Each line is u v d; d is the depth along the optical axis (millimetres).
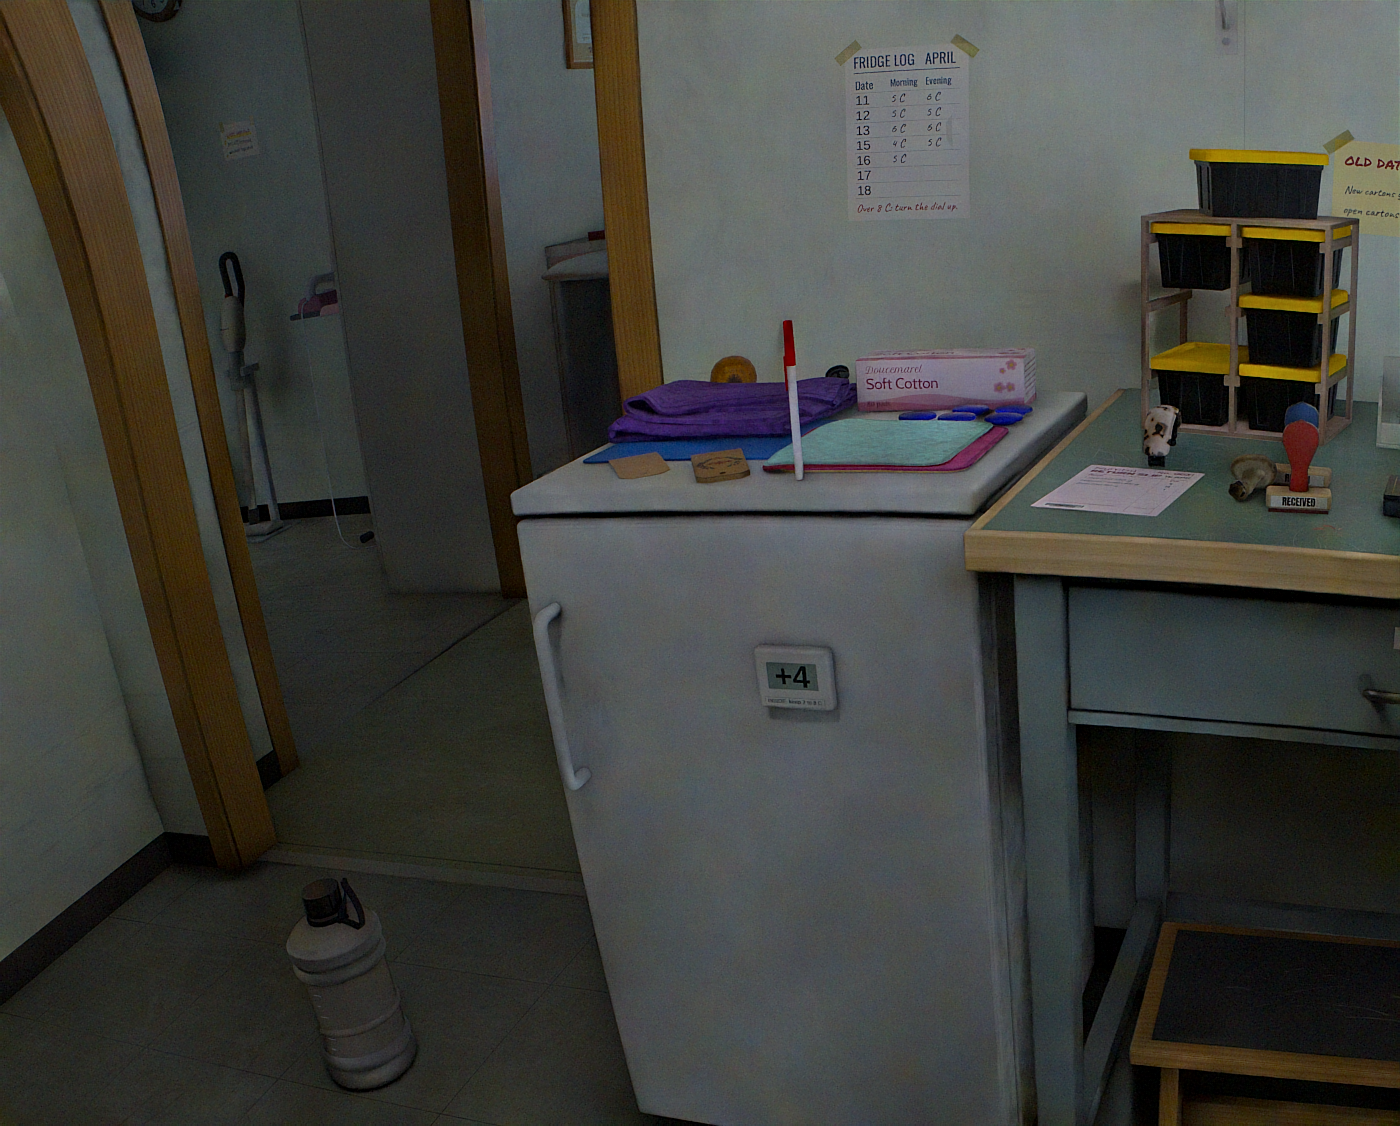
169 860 2269
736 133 1451
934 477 1191
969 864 1355
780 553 1217
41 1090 1704
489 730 2721
